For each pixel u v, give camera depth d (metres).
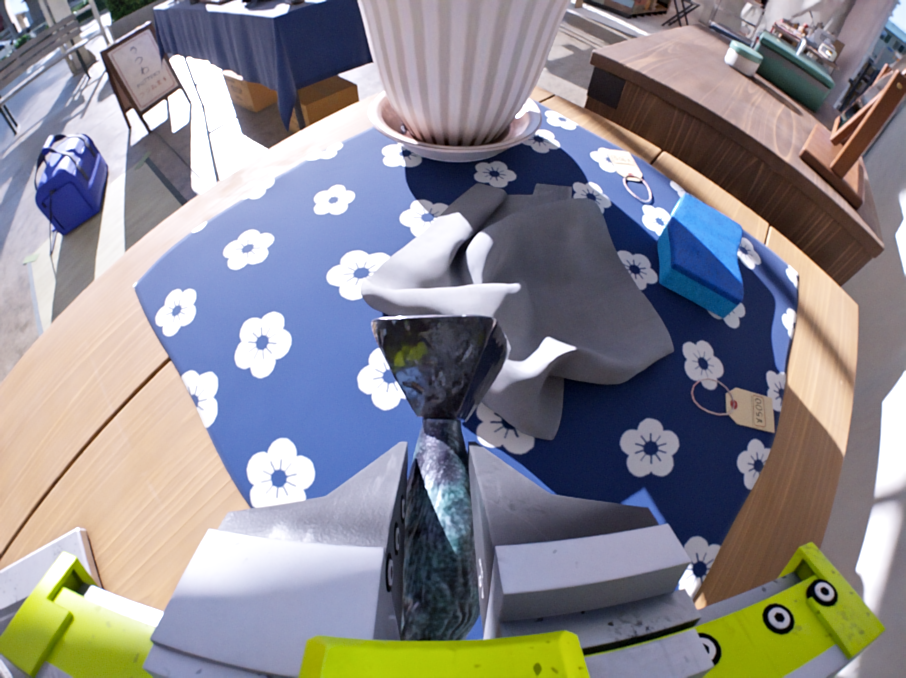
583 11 3.039
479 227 0.275
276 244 0.270
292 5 0.762
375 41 0.231
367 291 0.232
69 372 0.205
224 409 0.207
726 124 0.330
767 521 0.189
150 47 1.359
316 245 0.271
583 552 0.063
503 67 0.232
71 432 0.184
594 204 0.275
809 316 0.275
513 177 0.320
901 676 0.085
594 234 0.274
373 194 0.300
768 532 0.185
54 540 0.146
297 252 0.267
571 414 0.221
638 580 0.058
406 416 0.215
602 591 0.058
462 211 0.283
